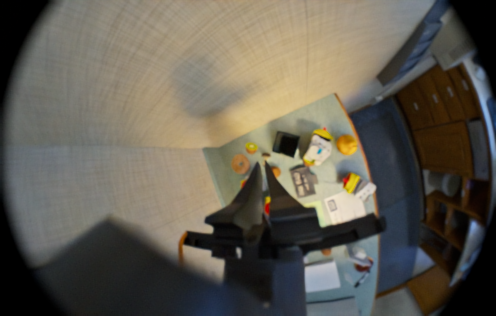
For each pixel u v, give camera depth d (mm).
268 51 155
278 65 192
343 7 78
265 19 100
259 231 71
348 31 121
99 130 140
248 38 124
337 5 77
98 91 86
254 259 51
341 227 62
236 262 55
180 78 149
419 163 660
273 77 225
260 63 177
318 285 360
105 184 167
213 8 74
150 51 89
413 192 684
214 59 142
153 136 263
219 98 237
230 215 77
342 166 382
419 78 372
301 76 244
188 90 180
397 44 130
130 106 145
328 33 128
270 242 65
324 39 142
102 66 66
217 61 147
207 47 119
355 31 119
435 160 410
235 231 83
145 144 279
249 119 404
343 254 353
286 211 65
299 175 434
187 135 344
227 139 534
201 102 227
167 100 179
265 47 146
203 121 304
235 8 80
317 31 125
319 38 139
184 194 355
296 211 62
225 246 87
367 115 962
